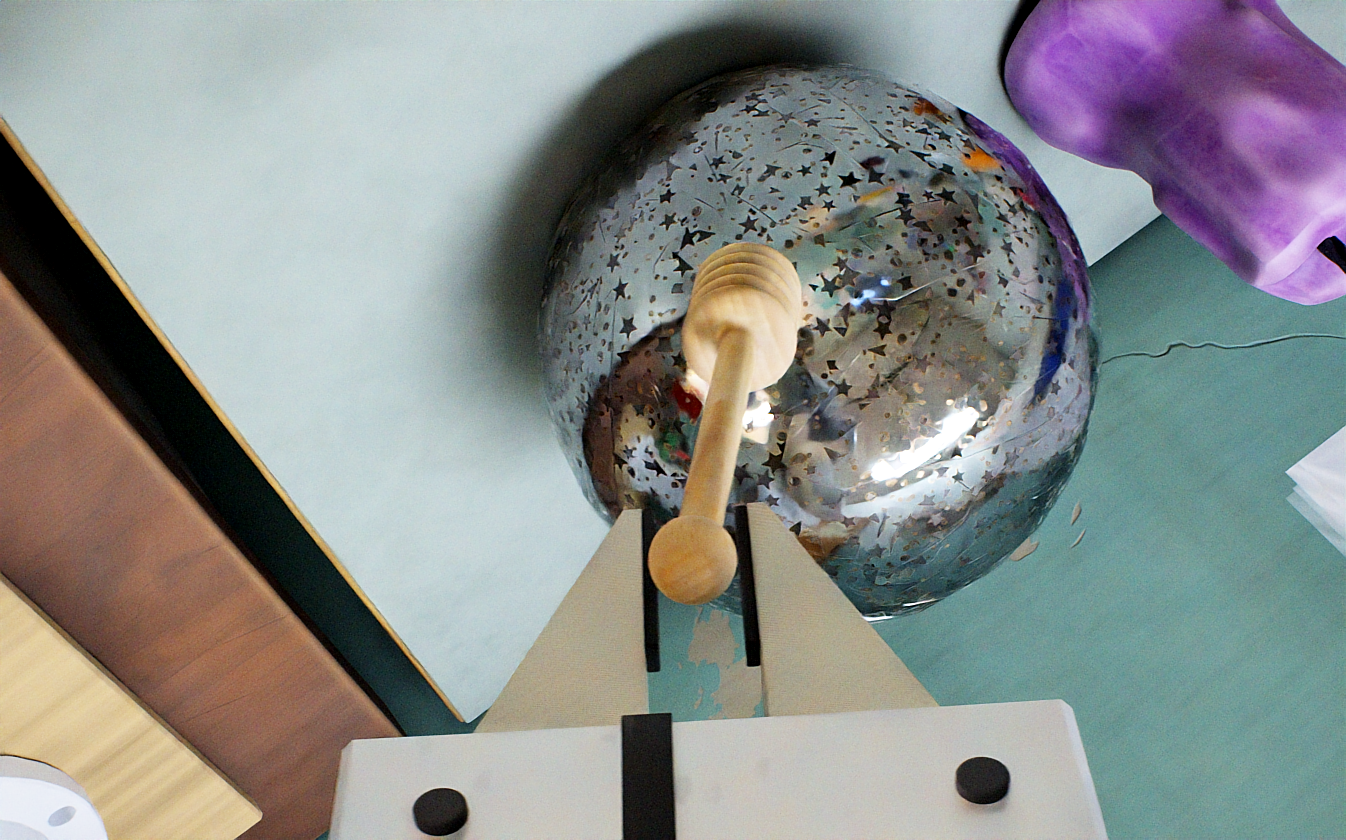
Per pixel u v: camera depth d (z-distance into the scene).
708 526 0.251
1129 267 0.700
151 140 0.378
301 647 0.554
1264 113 0.509
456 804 0.197
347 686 0.587
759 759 0.204
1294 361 0.672
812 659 0.249
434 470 0.531
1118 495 0.660
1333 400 0.663
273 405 0.466
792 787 0.201
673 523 0.252
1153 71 0.530
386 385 0.489
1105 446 0.669
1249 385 0.671
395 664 0.676
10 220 0.677
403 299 0.468
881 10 0.501
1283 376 0.670
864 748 0.205
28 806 0.489
